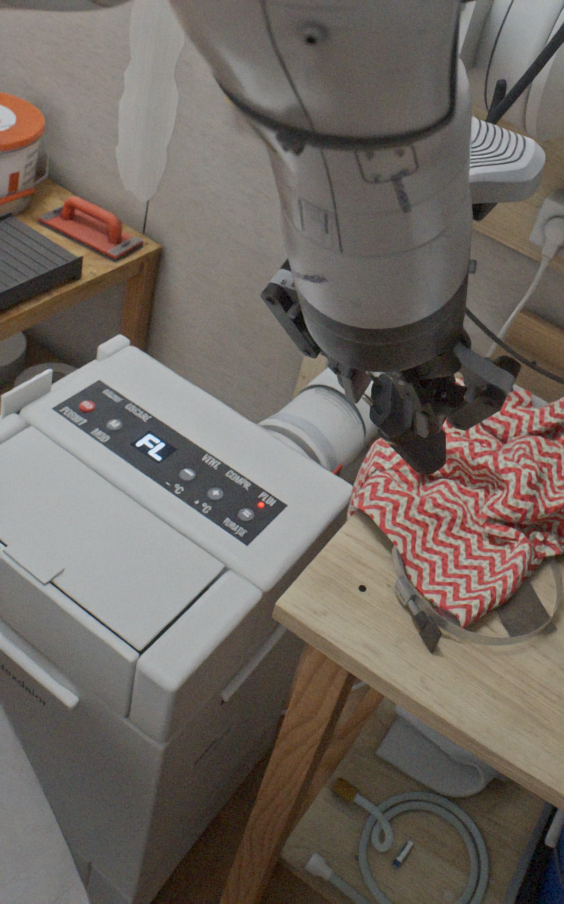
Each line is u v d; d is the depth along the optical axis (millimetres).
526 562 794
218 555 892
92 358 1640
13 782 668
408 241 280
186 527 906
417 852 1150
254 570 884
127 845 940
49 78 1429
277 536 928
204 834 1242
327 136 222
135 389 1054
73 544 849
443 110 217
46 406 990
